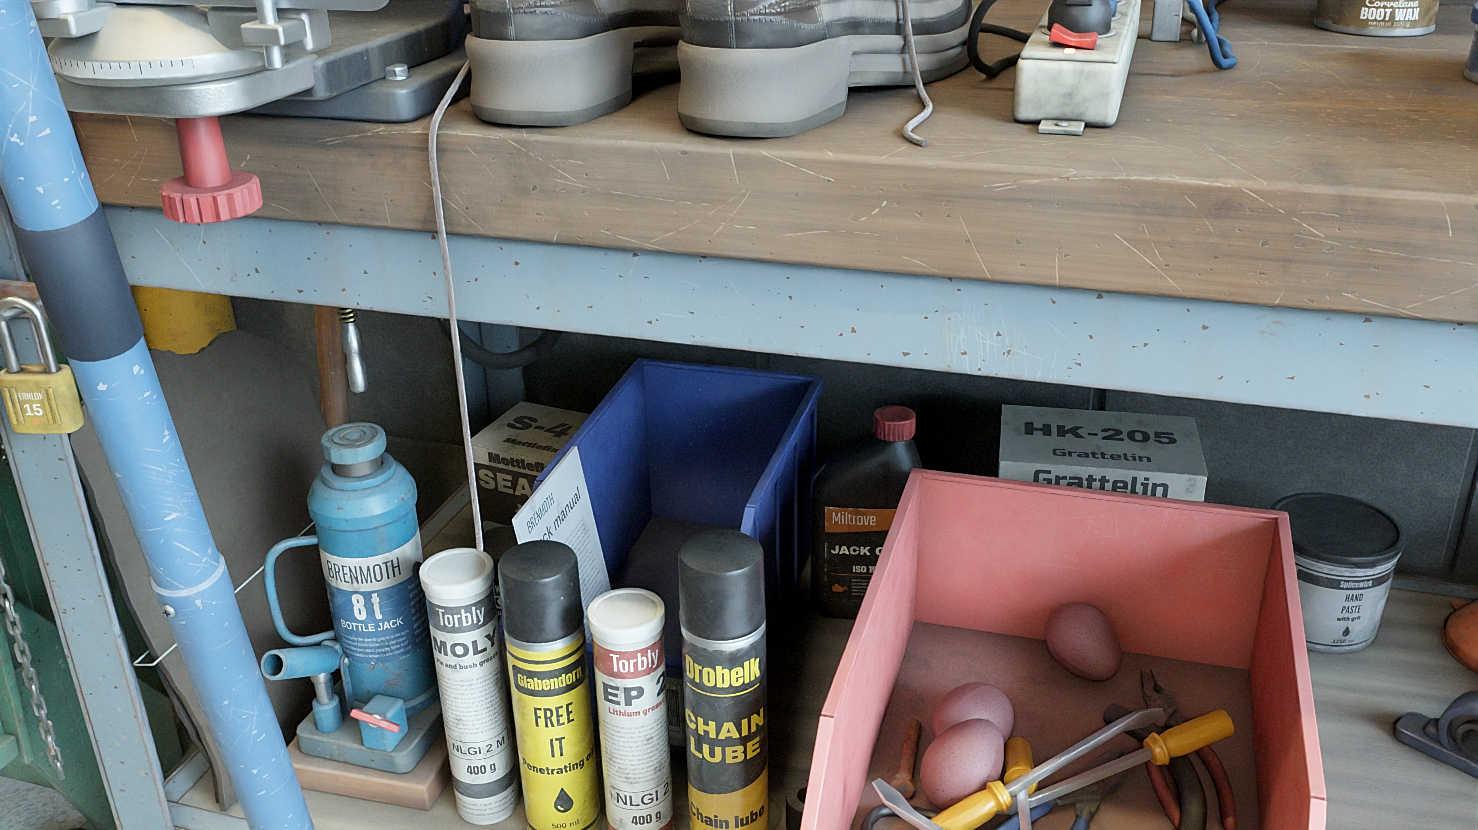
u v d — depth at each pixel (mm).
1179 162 696
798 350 790
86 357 645
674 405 1555
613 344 1710
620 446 1494
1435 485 1474
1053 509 1200
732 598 963
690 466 1585
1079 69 747
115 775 1153
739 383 1520
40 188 594
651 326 813
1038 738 1137
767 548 1339
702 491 1596
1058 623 1200
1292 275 676
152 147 852
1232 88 842
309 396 1338
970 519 1228
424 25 840
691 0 723
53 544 1049
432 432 1858
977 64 850
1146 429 1388
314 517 1145
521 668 1065
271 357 1291
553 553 1058
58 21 663
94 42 679
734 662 987
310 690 1303
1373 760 1225
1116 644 1185
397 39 814
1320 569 1329
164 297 1566
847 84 791
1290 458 1510
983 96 834
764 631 1002
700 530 1603
